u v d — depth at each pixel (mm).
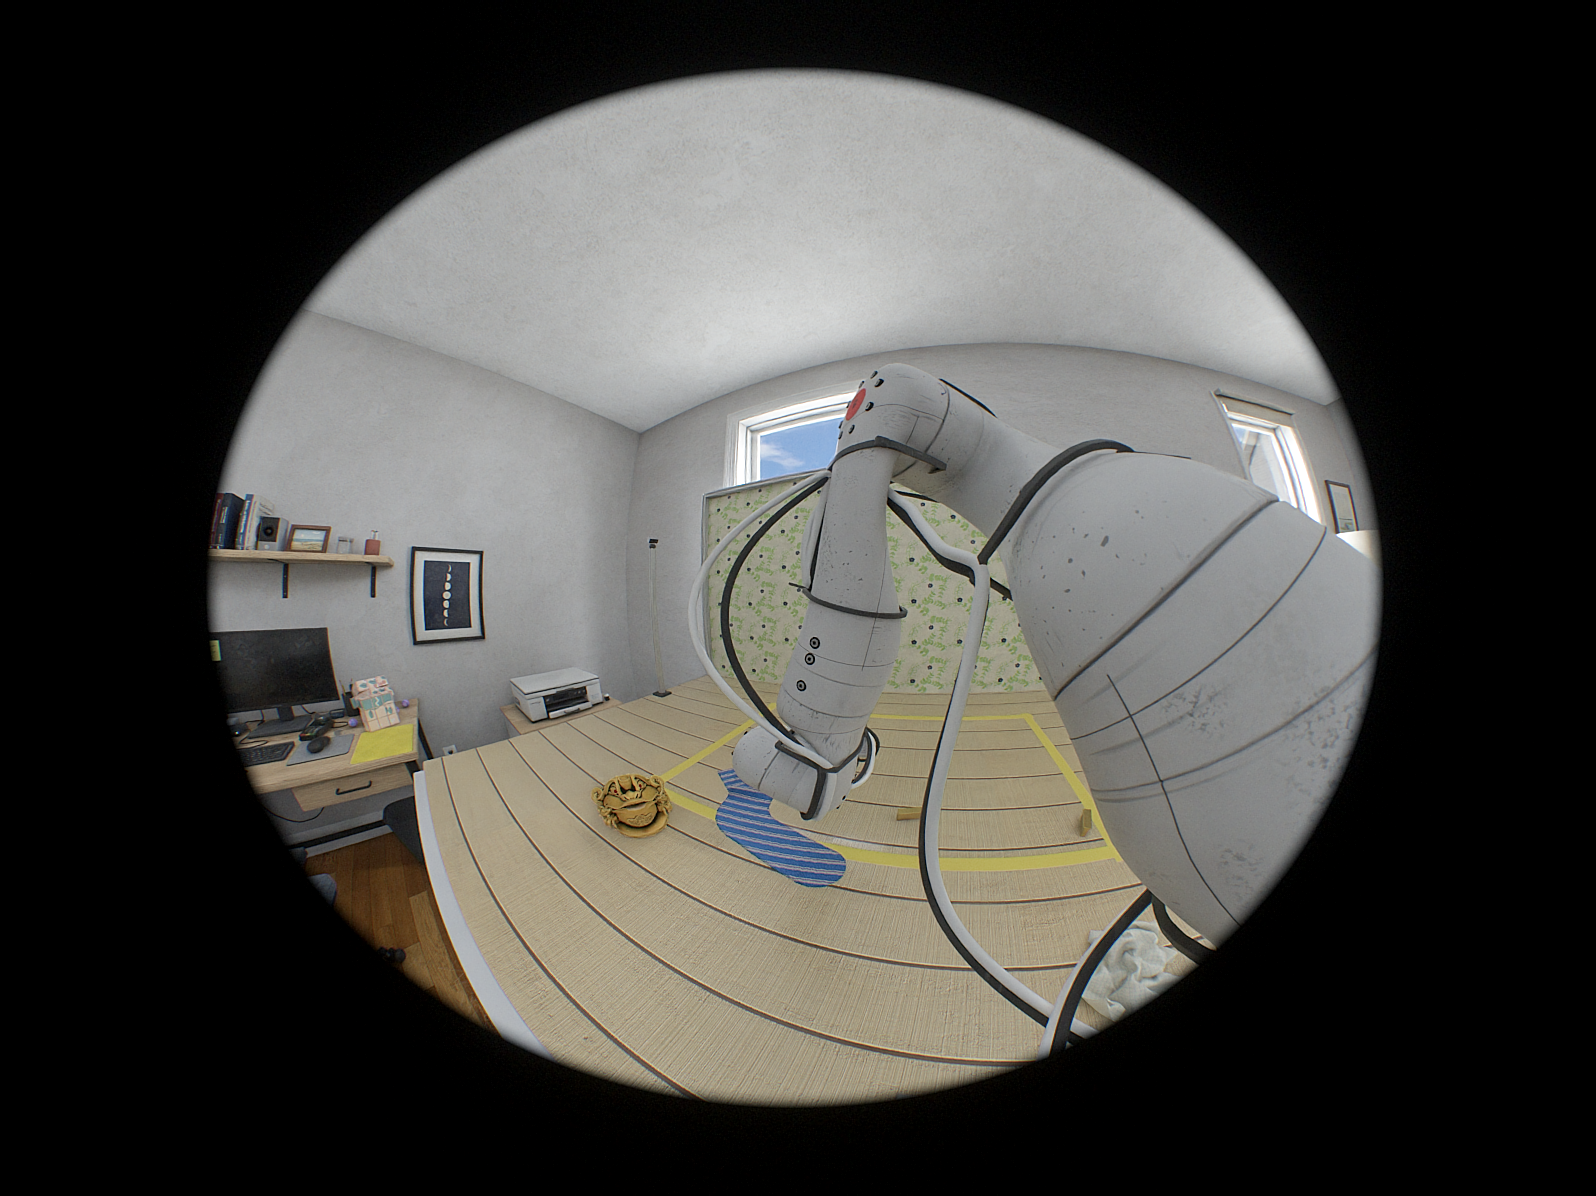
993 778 431
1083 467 56
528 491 1200
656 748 646
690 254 500
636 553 1878
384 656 458
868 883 233
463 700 793
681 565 1691
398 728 328
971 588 973
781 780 181
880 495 146
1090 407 764
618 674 1789
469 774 305
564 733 633
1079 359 727
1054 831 227
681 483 1712
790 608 1265
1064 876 136
